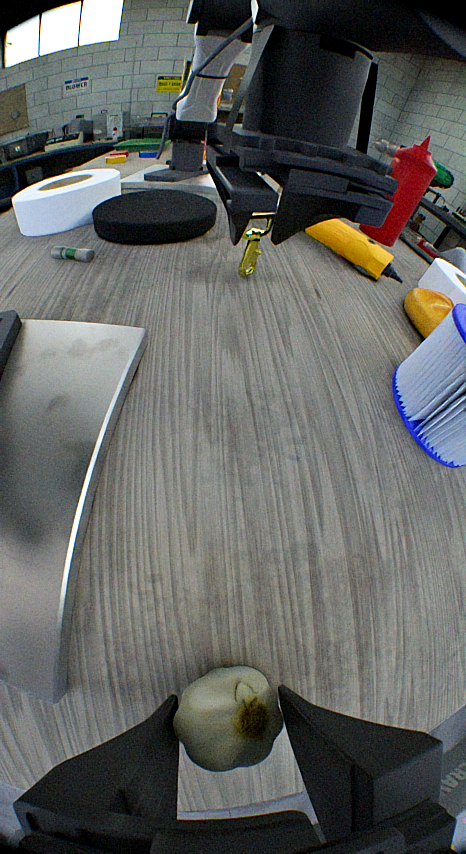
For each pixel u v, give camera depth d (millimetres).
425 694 95
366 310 235
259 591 115
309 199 122
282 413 159
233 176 89
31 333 134
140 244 218
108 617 96
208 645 100
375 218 95
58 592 84
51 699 61
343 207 100
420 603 122
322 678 98
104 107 1290
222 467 138
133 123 1316
